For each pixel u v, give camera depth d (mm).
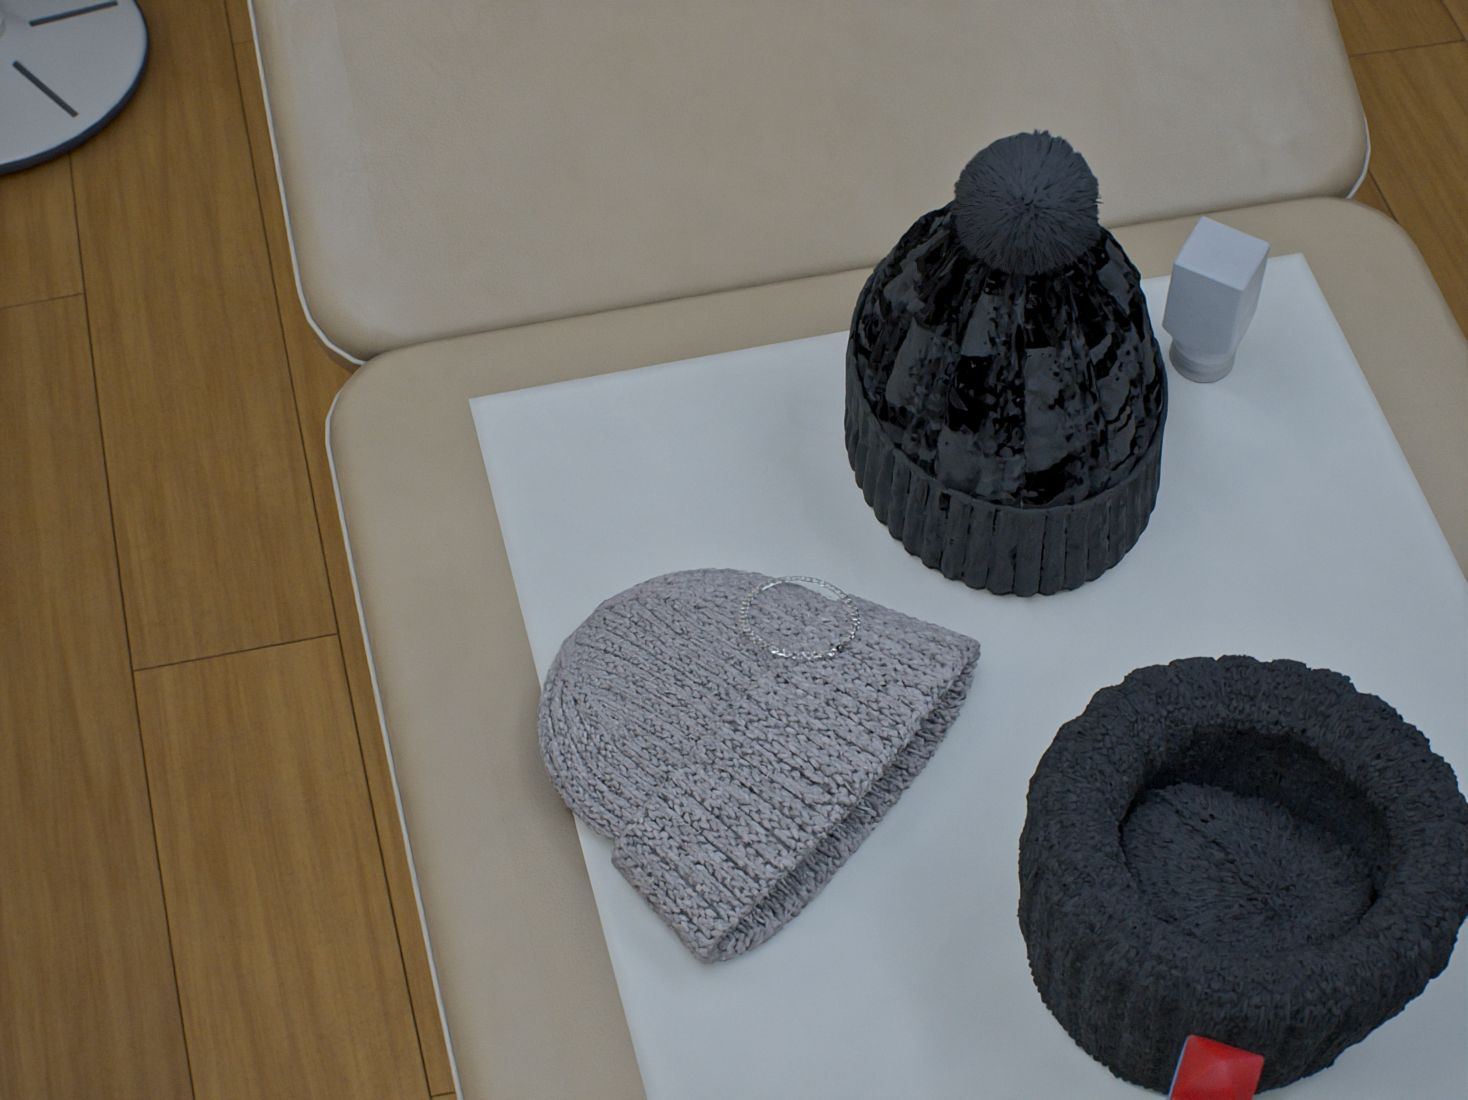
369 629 1574
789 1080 1388
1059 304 1480
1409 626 1562
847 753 1453
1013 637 1554
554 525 1598
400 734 1519
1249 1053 1201
